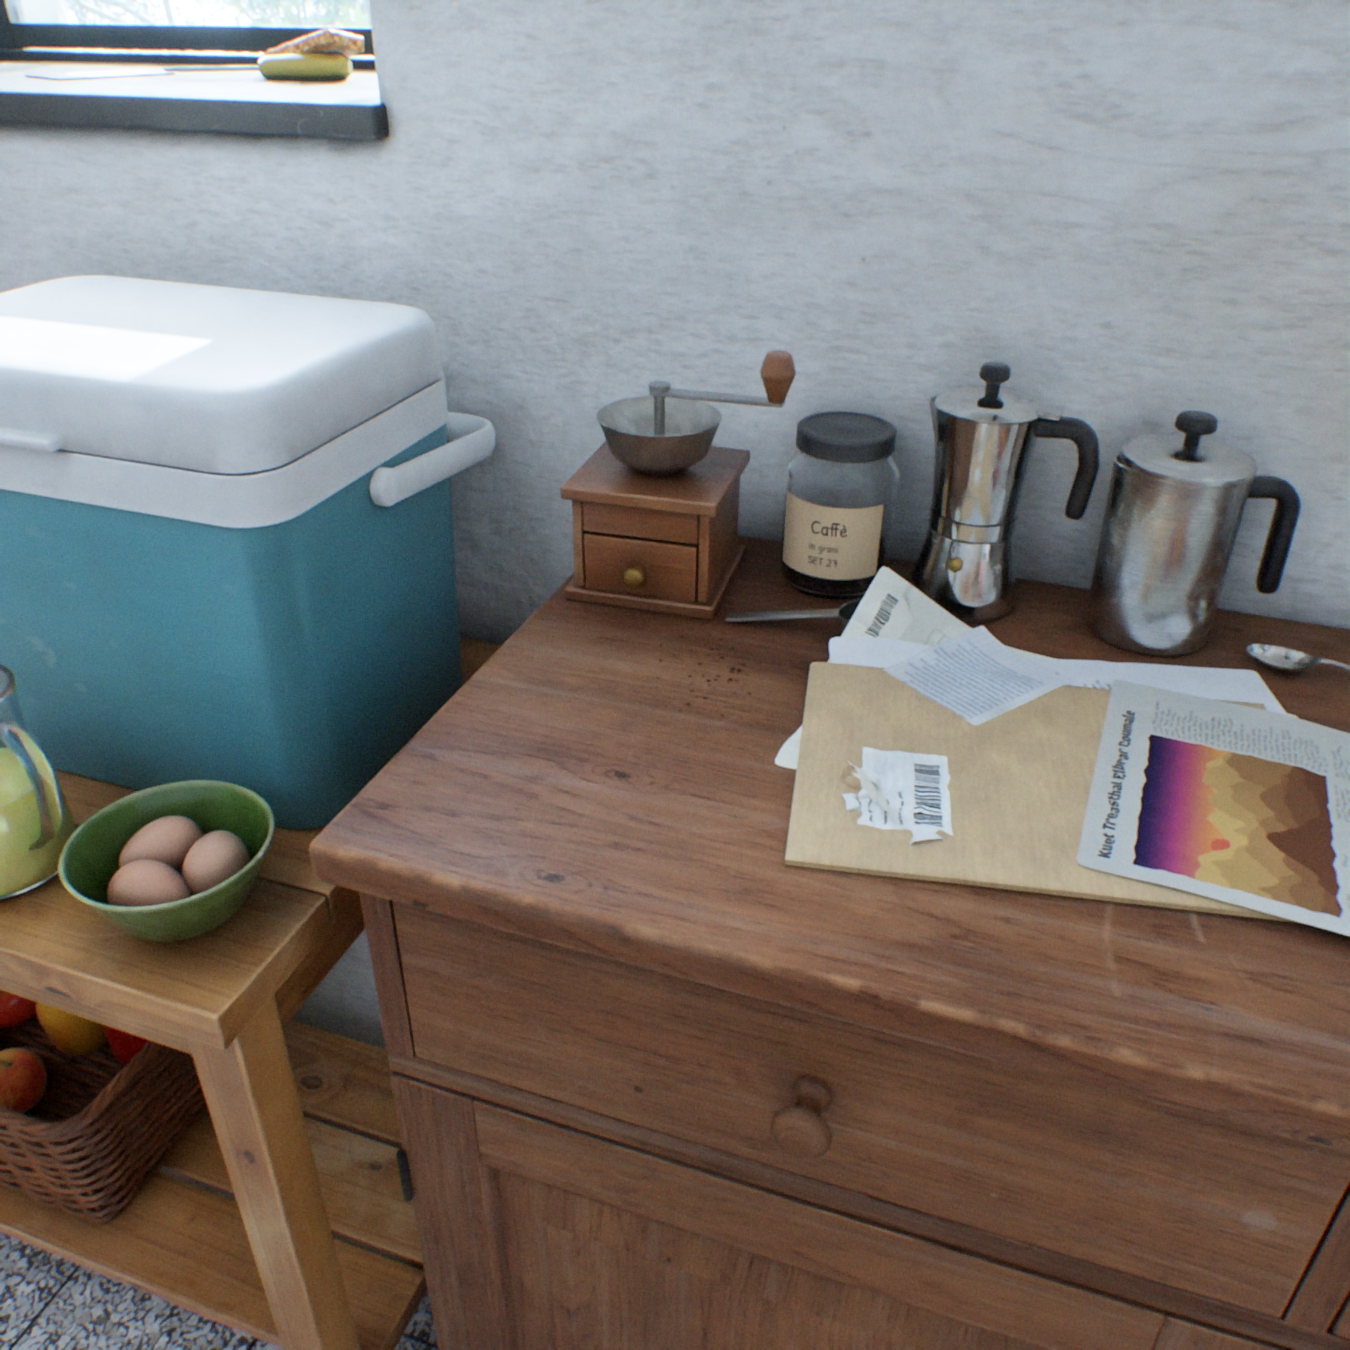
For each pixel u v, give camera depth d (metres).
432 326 0.870
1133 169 0.760
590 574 0.863
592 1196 0.730
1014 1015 0.525
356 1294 1.133
